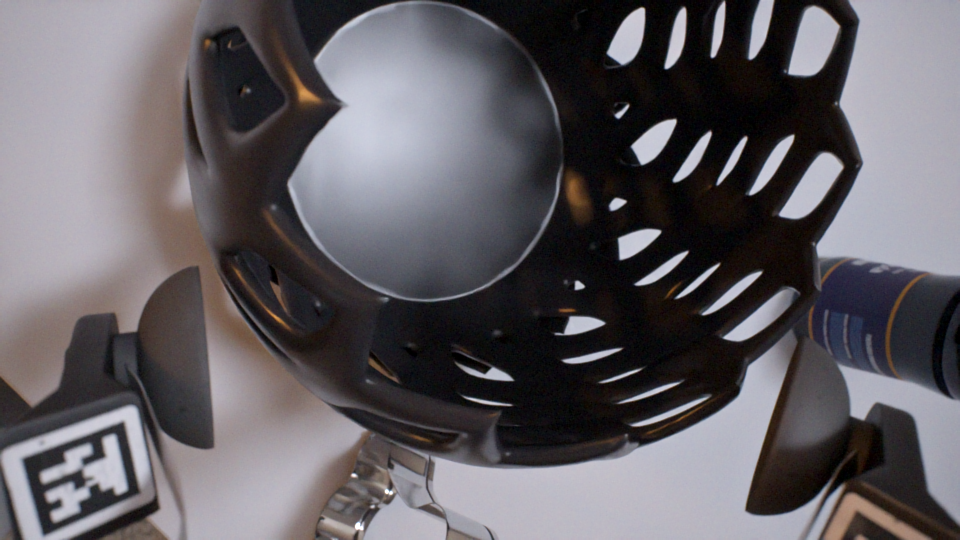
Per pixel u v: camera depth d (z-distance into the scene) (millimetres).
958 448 435
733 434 338
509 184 255
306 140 98
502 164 252
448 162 243
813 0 152
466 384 210
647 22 216
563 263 255
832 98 159
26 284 194
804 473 110
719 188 212
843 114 158
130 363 117
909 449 104
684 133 224
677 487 326
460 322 243
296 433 237
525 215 261
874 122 346
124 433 96
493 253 257
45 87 188
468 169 247
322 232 227
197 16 126
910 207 371
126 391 96
